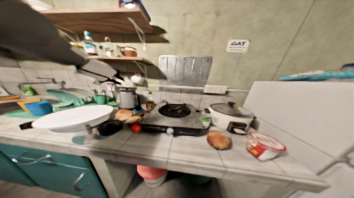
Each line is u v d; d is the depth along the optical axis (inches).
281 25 19.95
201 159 11.05
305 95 13.65
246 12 19.79
